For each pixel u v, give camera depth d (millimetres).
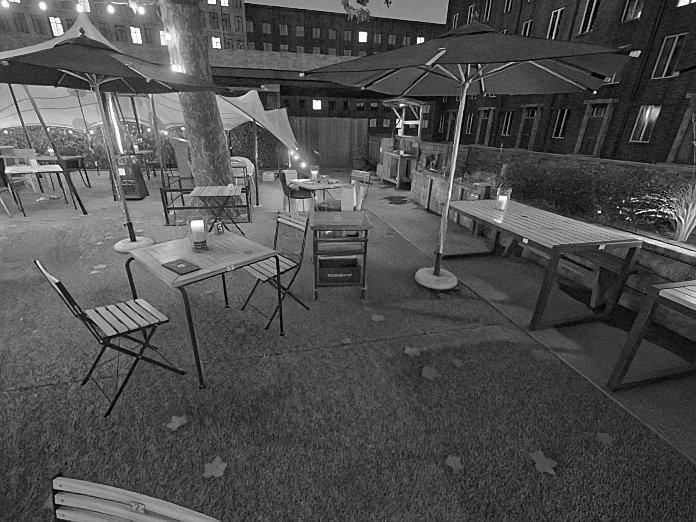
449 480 1554
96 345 2413
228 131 10765
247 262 2080
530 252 4171
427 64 1960
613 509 1451
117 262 3814
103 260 3871
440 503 1457
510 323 2808
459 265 3959
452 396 2040
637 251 2632
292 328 2678
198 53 4667
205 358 2314
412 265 3952
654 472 1611
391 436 1767
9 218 5346
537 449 1707
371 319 2812
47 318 2714
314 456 1647
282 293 3153
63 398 1954
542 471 1589
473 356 2403
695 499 1488
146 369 2198
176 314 2820
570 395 2071
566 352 2454
